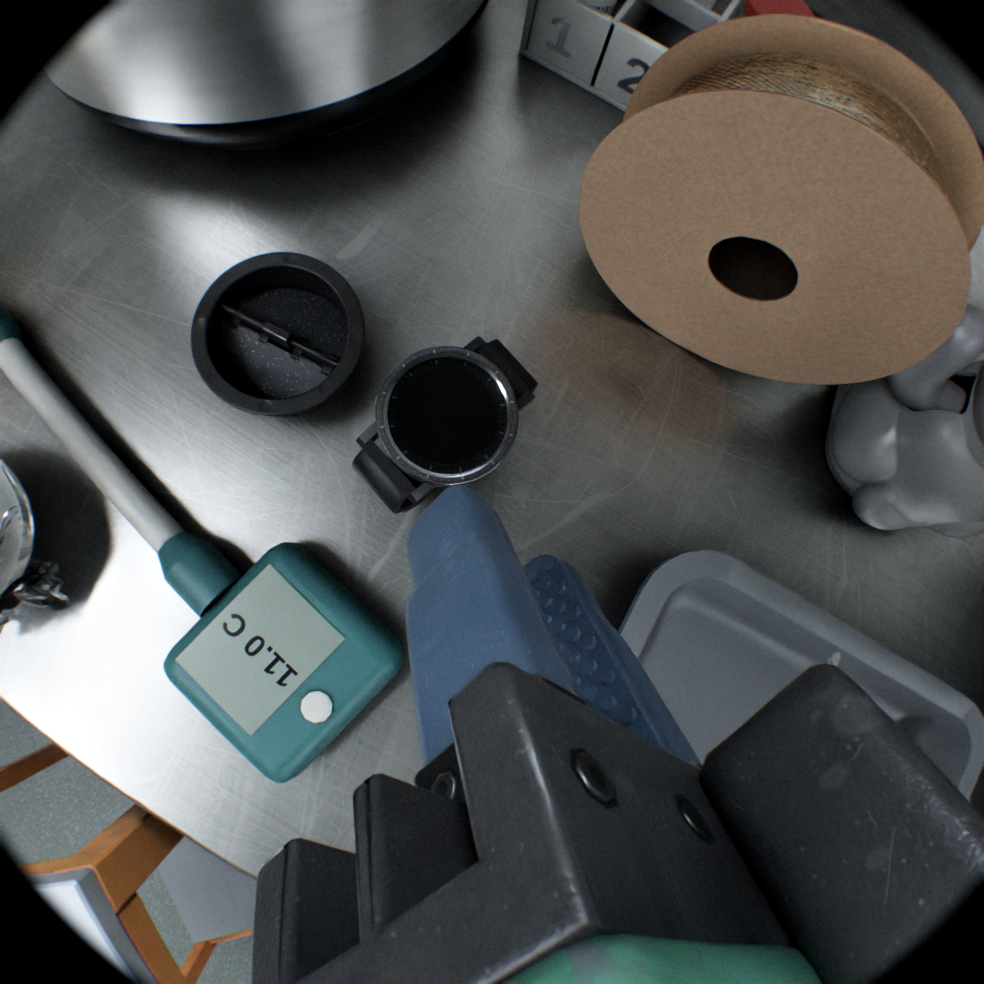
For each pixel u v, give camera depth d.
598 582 0.239
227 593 0.199
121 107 0.194
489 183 0.256
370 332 0.240
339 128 0.240
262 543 0.223
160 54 0.166
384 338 0.240
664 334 0.255
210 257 0.234
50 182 0.229
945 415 0.193
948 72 0.278
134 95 0.186
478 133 0.259
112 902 0.188
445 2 0.200
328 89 0.204
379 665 0.200
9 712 0.961
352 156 0.249
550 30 0.246
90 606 0.210
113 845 0.208
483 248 0.251
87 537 0.213
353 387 0.236
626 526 0.243
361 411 0.235
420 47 0.212
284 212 0.241
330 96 0.208
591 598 0.112
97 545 0.214
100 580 0.212
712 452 0.253
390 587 0.227
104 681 0.207
